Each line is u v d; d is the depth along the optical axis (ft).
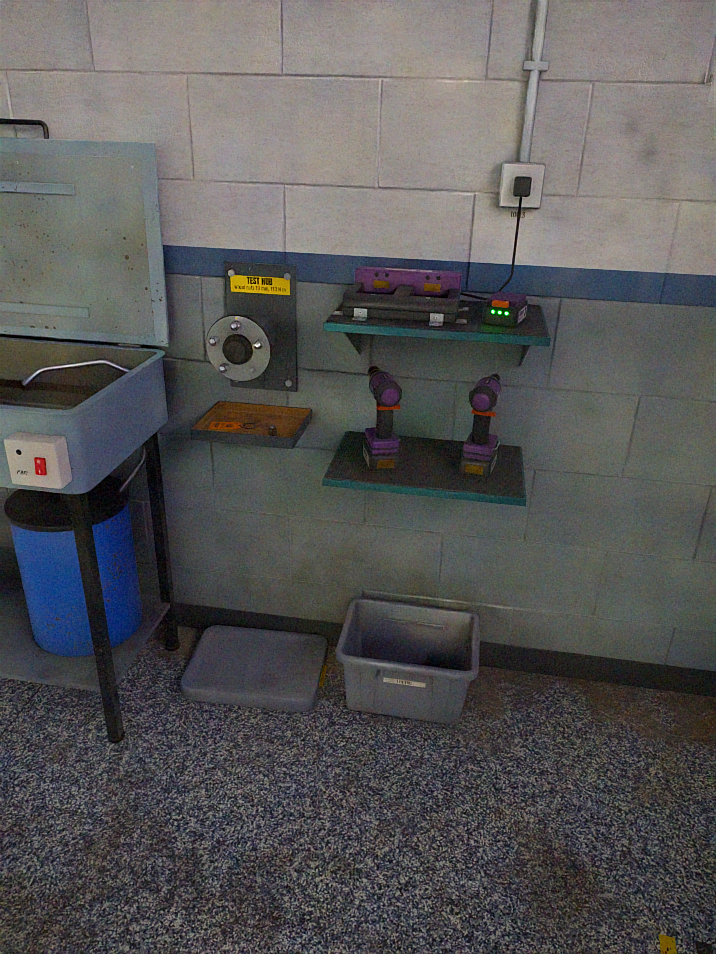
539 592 6.626
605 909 4.888
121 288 5.863
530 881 5.056
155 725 6.267
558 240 5.304
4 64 5.428
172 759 5.938
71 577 5.816
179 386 6.340
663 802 5.688
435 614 6.762
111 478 6.357
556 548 6.400
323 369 6.049
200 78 5.242
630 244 5.234
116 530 5.934
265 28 5.033
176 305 6.021
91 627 5.575
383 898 4.915
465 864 5.159
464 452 5.410
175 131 5.427
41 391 6.324
